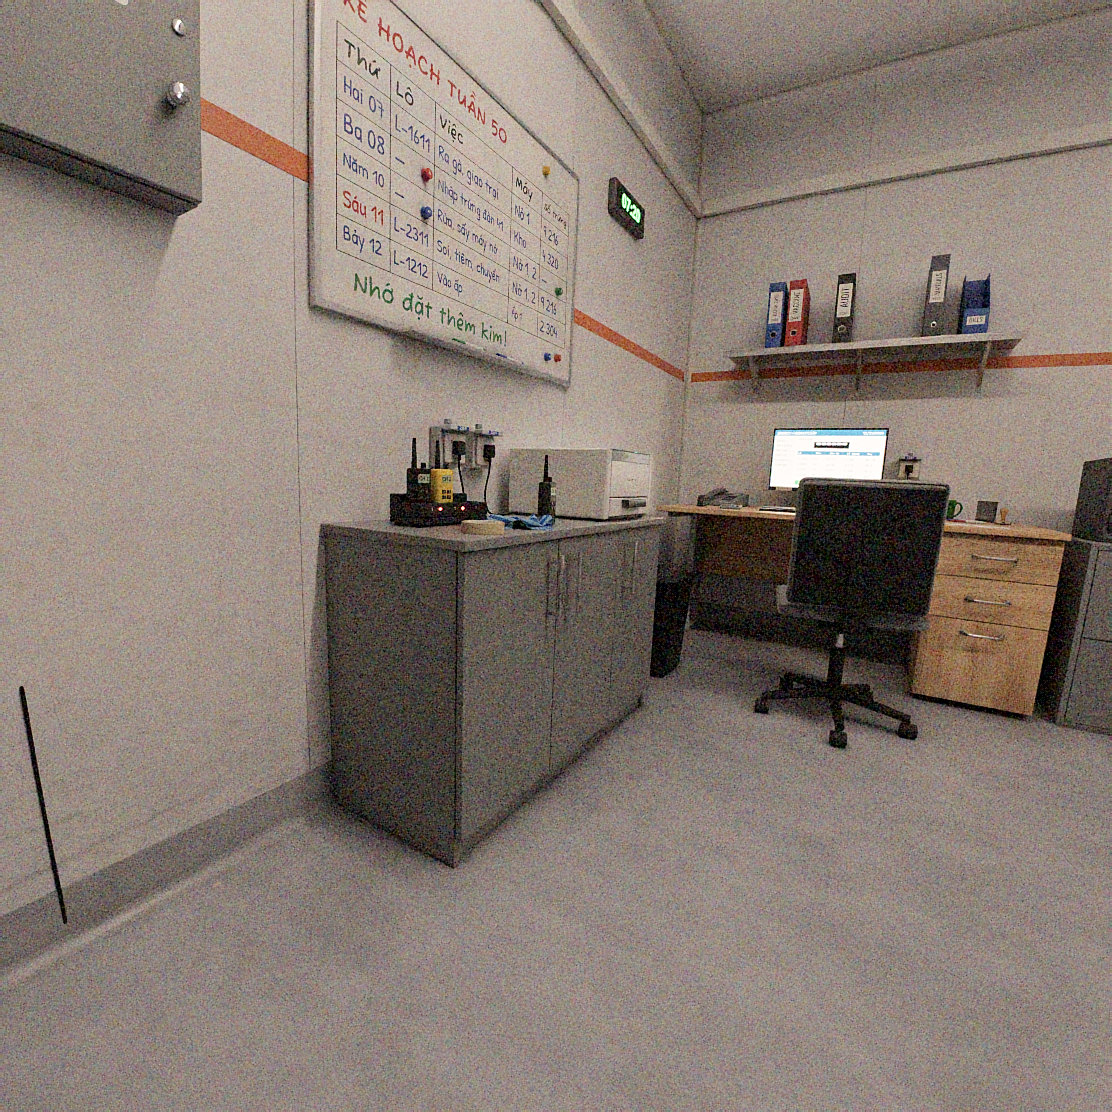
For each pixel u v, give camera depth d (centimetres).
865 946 99.3
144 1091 69.9
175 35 81.4
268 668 119.2
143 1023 79.1
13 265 76.0
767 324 273.1
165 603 99.8
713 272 312.6
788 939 100.8
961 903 110.3
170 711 102.6
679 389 321.6
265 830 122.4
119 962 89.1
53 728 86.9
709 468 327.4
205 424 102.1
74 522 86.5
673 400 315.1
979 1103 72.0
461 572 105.8
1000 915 106.9
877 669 258.8
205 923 98.6
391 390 139.4
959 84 242.4
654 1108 71.6
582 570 147.6
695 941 100.0
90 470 87.5
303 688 127.5
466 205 151.5
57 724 87.3
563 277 198.2
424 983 89.3
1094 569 189.8
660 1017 84.9
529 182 174.4
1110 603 187.8
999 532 198.4
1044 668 221.5
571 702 151.3
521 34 164.5
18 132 68.5
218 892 106.3
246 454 109.6
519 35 163.8
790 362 296.8
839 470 272.1
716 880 116.1
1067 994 88.8
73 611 87.7
